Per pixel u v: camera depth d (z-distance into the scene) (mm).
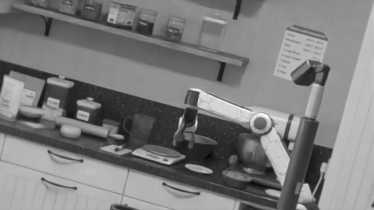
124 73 5246
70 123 4965
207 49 5047
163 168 4625
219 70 5145
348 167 4466
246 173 4759
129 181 4664
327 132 5070
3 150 4770
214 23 5134
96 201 4703
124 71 5245
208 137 5173
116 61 5249
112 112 5260
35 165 4746
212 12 5132
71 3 5087
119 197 4680
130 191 4667
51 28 5302
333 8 5014
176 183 4622
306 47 5055
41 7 5166
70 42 5288
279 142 2968
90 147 4699
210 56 4909
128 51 5232
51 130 4873
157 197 4645
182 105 5201
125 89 5252
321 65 2780
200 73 5169
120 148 4743
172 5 5168
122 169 4666
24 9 5071
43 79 5317
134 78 5238
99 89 5263
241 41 5116
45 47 5317
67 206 4732
